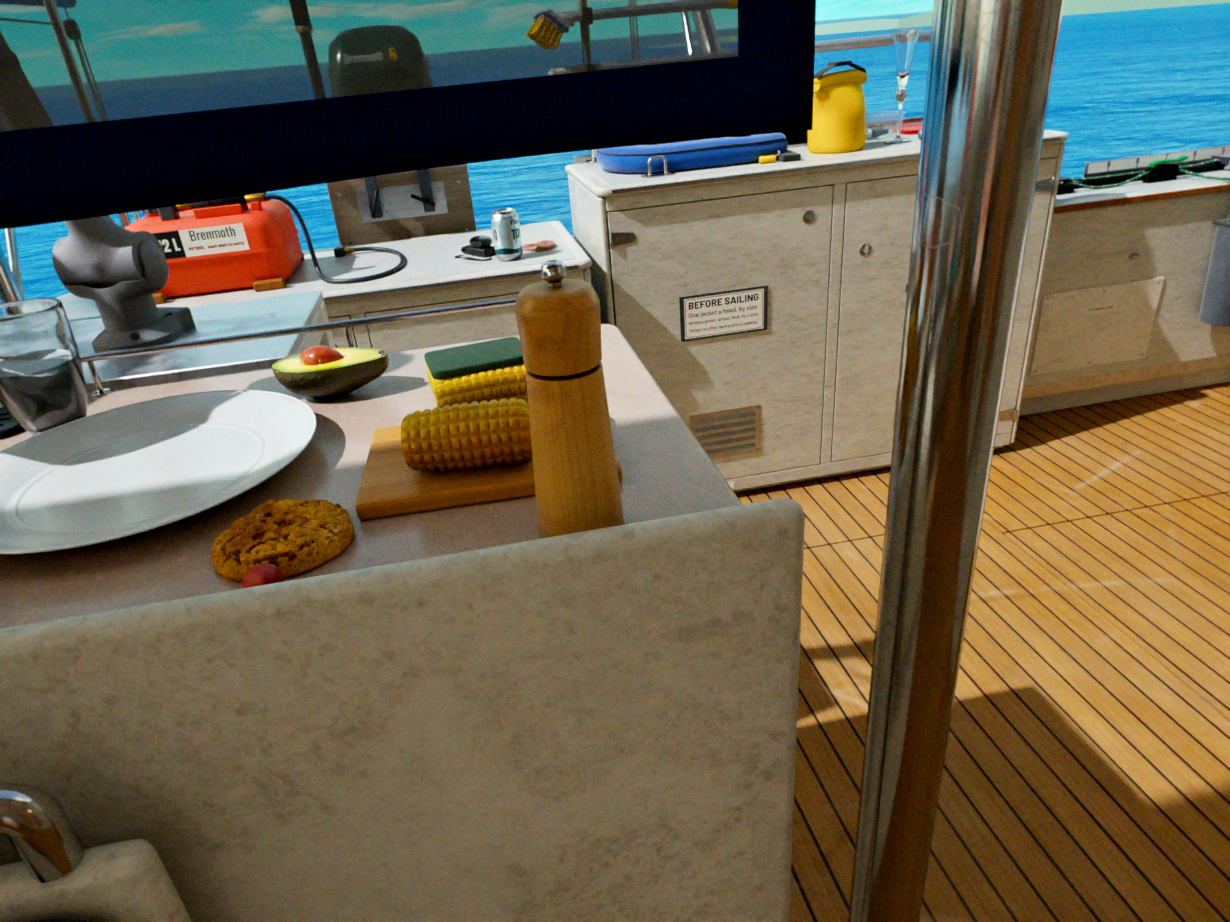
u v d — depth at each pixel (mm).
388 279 1873
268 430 706
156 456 683
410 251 2138
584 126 317
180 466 660
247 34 269
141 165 266
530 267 1867
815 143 2027
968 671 1629
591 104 313
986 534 2052
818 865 1279
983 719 1515
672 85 310
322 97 287
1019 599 1814
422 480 584
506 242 1903
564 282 450
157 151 267
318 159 293
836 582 1929
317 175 295
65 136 254
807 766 1453
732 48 303
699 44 303
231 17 265
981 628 1740
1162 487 2176
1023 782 1383
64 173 257
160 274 998
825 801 1384
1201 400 2619
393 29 289
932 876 1246
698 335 2070
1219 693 1520
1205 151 2536
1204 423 2478
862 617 1806
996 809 1341
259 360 934
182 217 1865
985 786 1383
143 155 265
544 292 435
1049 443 2451
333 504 564
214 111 271
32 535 574
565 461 467
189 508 590
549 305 427
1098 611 1760
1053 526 2057
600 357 457
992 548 1996
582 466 469
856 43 2225
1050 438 2479
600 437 469
